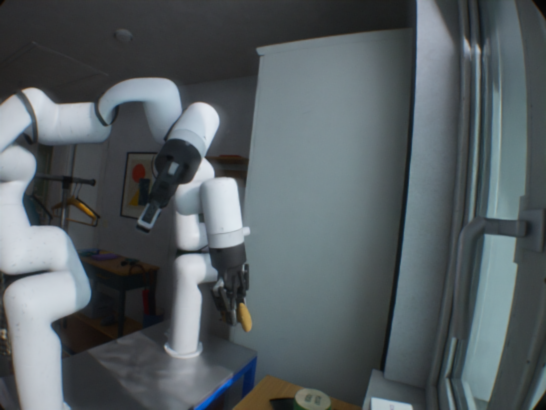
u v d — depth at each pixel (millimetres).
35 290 467
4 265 469
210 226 555
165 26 1655
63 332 2586
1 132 455
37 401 457
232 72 2235
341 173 932
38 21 1570
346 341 896
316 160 972
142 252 2711
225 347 961
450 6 633
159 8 1477
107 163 3034
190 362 840
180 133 516
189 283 867
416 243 654
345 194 923
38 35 1748
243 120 2273
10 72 2374
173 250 2533
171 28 1674
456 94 627
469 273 263
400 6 1265
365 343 870
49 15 1516
